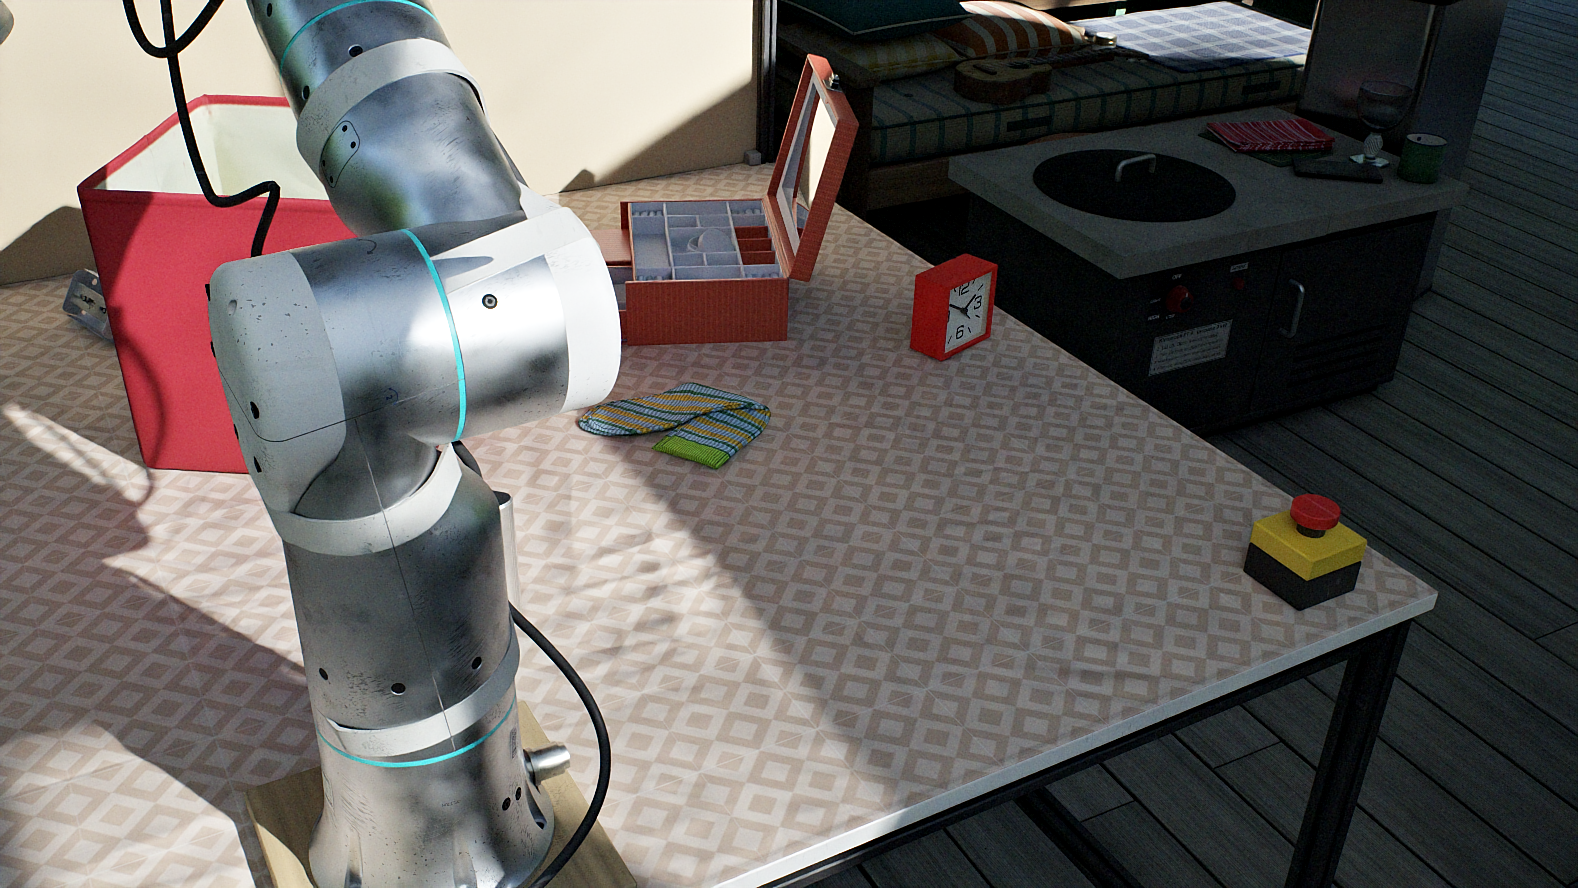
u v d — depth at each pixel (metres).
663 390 1.566
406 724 0.858
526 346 0.784
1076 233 2.801
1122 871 1.784
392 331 0.748
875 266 1.864
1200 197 2.936
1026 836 2.124
